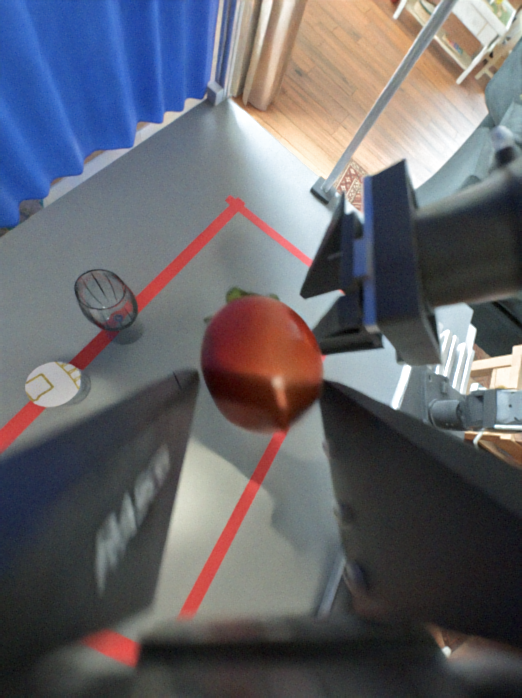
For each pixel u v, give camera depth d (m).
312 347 0.098
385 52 2.480
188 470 0.402
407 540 0.051
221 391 0.093
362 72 2.243
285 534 0.427
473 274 0.110
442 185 1.579
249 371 0.087
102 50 0.363
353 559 0.072
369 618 0.059
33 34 0.304
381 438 0.063
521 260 0.100
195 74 0.547
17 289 0.383
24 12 0.287
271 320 0.096
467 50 3.247
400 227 0.120
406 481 0.053
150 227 0.478
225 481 0.416
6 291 0.378
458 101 2.777
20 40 0.289
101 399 0.385
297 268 0.573
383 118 2.176
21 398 0.354
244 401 0.088
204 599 0.368
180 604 0.358
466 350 0.640
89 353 0.394
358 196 1.801
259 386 0.086
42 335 0.380
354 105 2.074
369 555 0.064
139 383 0.408
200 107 0.591
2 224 0.391
